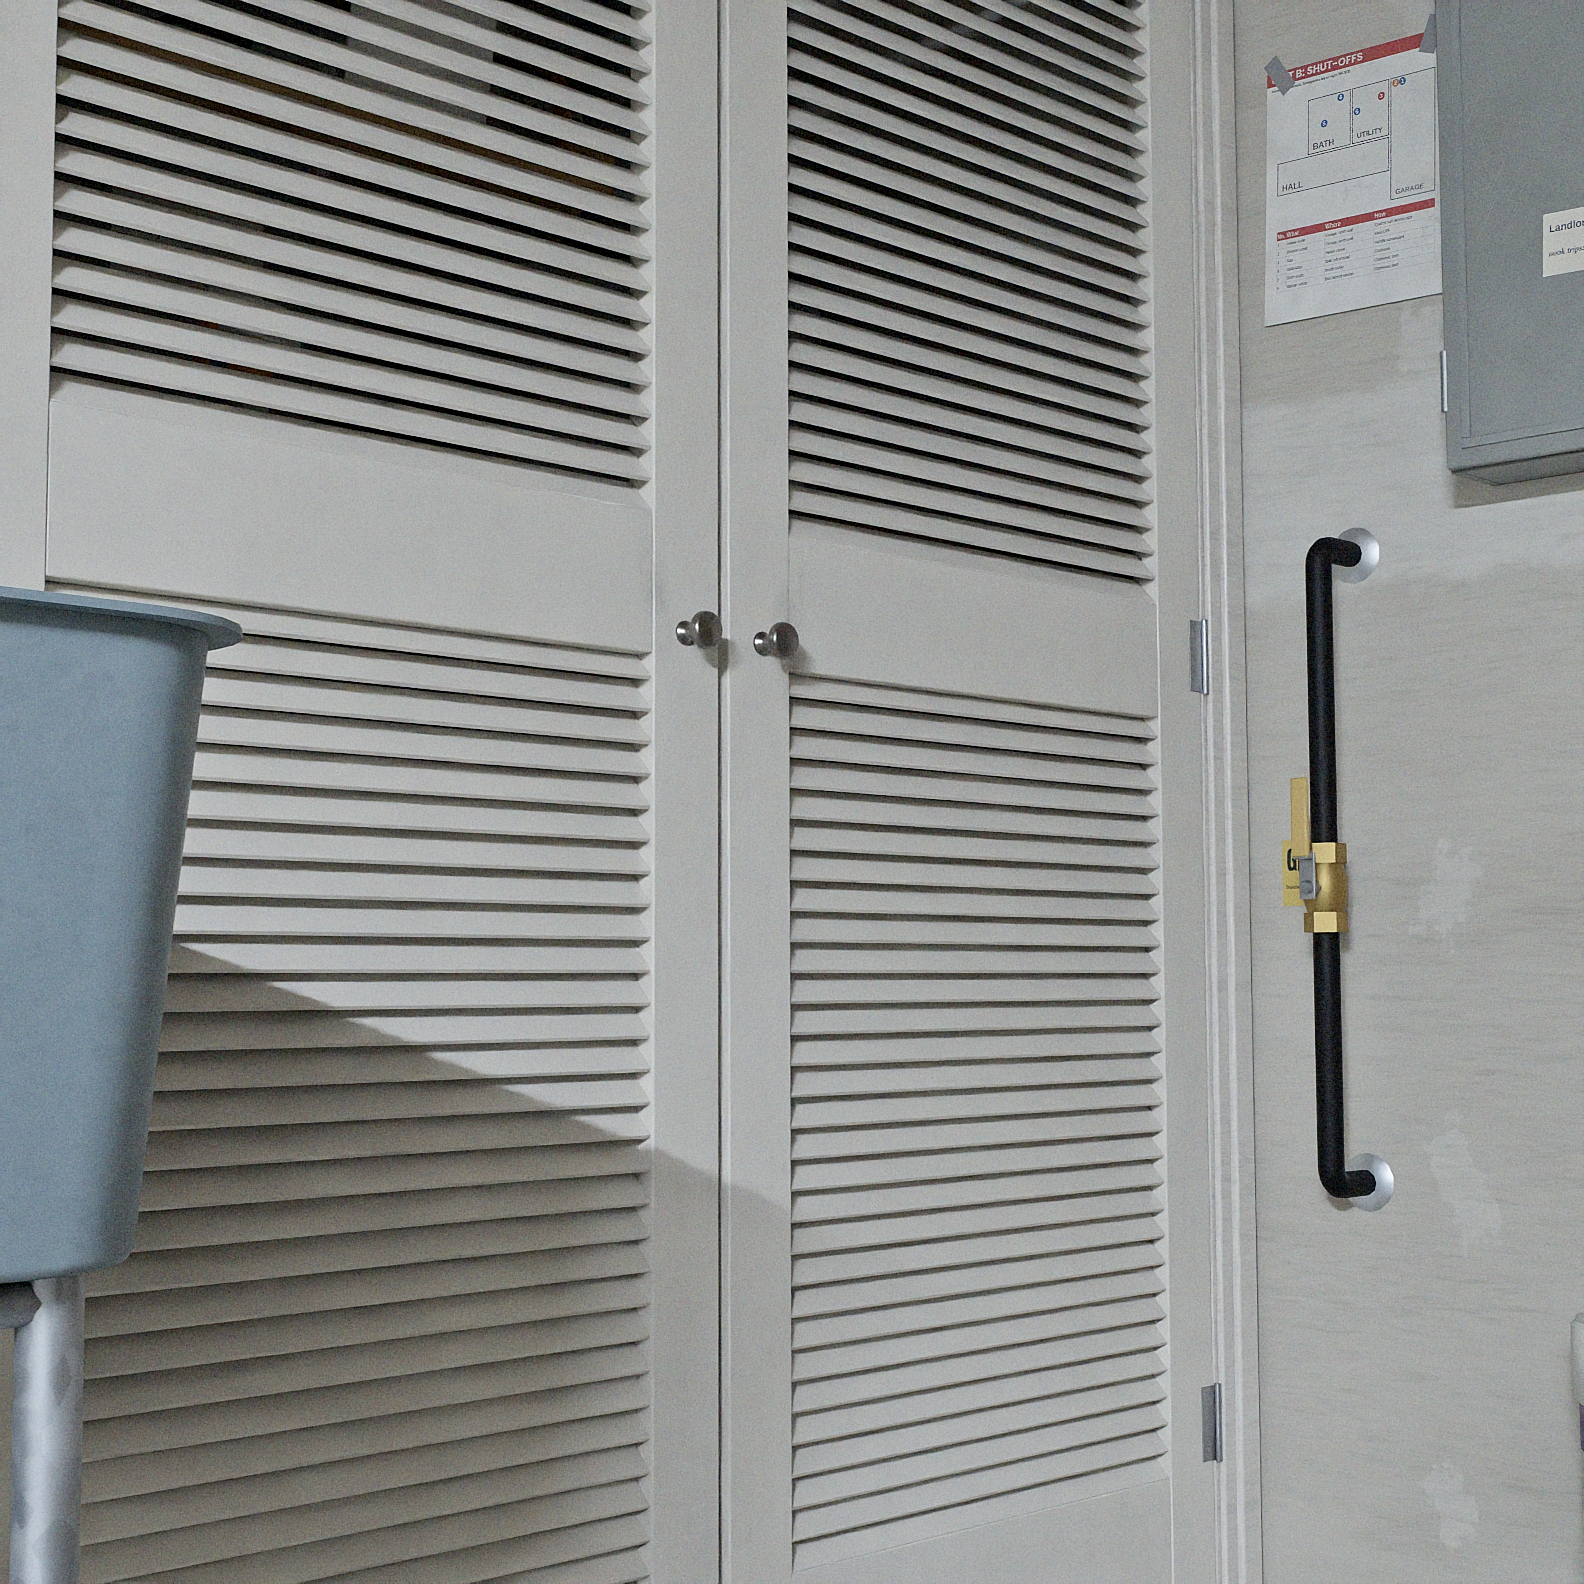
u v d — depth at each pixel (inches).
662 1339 78.05
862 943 87.34
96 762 38.52
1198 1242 99.35
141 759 39.15
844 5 122.77
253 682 69.34
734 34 84.02
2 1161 37.48
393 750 72.00
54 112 65.08
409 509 72.82
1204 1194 99.85
